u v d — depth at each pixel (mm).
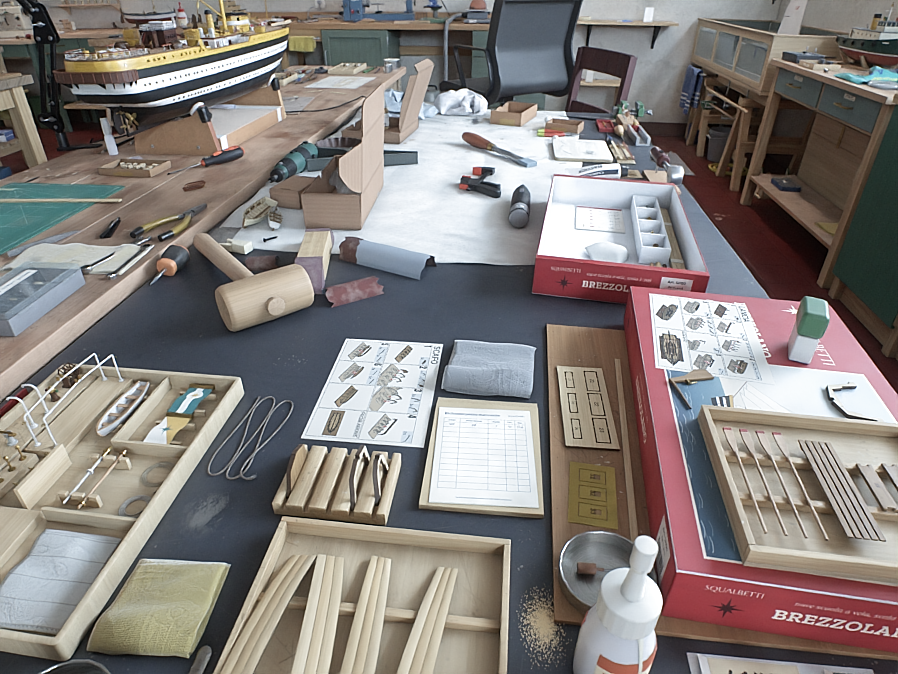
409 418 578
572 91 2462
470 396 609
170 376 607
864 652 369
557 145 1482
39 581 409
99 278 802
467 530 461
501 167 1340
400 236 982
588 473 508
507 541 431
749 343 596
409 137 1592
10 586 404
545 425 570
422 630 375
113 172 1221
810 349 554
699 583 369
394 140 1520
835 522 393
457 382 611
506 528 463
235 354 676
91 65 1049
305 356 673
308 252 837
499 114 1715
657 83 4673
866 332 2158
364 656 359
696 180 3792
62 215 1012
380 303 782
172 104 1219
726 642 380
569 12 2670
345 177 934
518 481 498
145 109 1182
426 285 827
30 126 2543
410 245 949
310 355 674
